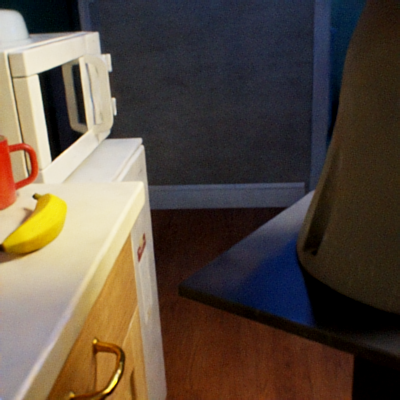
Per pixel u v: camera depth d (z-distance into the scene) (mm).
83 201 771
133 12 2839
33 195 741
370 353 369
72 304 513
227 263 492
